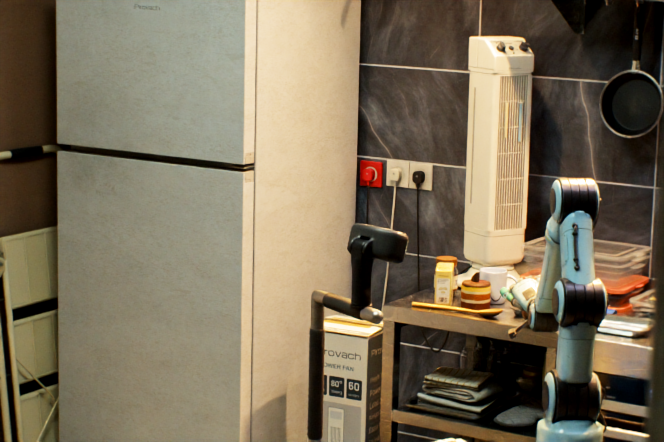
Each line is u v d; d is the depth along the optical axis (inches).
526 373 196.66
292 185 199.00
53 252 215.38
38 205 215.56
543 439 154.67
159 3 192.78
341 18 204.48
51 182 217.26
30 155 211.62
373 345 188.93
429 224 208.74
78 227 204.23
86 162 202.09
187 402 198.78
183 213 195.16
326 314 209.34
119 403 204.60
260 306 195.87
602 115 189.16
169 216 196.34
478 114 193.43
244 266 192.00
